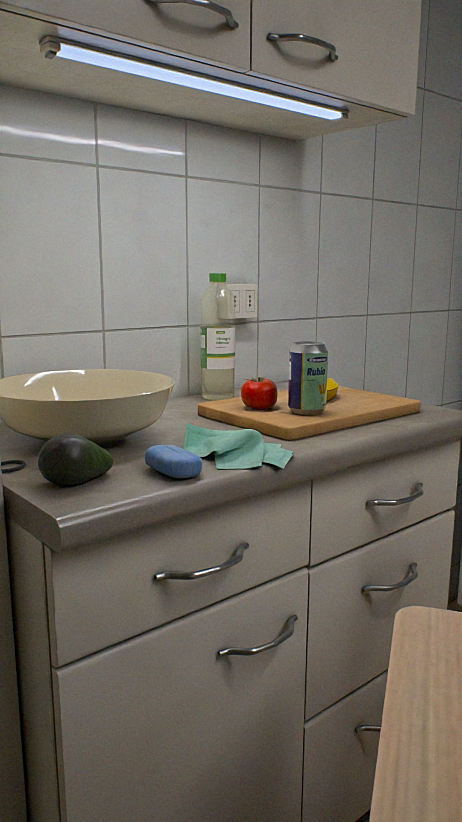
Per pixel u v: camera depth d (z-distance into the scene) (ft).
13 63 3.106
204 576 2.890
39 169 3.667
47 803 2.751
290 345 5.214
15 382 3.525
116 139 3.944
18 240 3.655
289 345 5.207
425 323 6.398
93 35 2.735
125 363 4.242
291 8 3.315
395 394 6.263
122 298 4.148
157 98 3.719
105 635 2.590
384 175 5.628
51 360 3.902
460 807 1.794
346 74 3.648
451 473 4.153
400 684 2.332
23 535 2.547
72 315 3.942
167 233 4.288
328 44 3.355
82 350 4.025
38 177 3.671
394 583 3.924
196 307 4.543
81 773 2.624
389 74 3.883
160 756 2.894
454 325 6.748
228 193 4.562
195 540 2.821
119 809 2.788
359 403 3.973
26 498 2.491
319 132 4.598
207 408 3.861
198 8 2.963
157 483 2.674
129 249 4.124
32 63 3.105
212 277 4.286
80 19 2.618
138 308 4.237
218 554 2.925
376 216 5.650
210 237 4.523
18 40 2.798
